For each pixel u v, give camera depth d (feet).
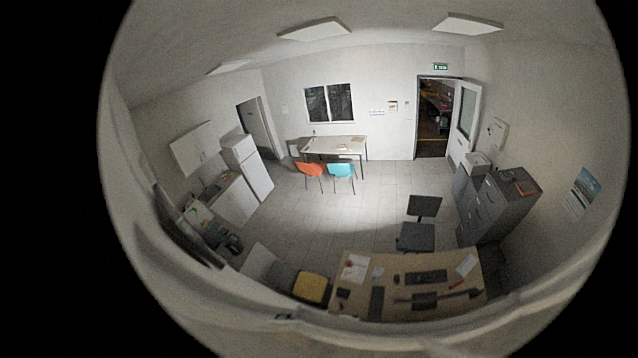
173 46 0.967
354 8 2.788
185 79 3.302
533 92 3.027
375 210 8.140
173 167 3.491
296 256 5.417
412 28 4.791
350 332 1.123
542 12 0.762
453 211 7.116
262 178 8.905
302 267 4.901
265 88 11.373
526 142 3.598
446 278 2.584
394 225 7.056
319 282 3.252
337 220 7.630
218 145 6.294
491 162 6.067
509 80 4.339
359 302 2.364
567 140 1.582
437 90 21.117
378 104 10.721
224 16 1.350
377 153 12.559
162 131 2.906
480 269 2.436
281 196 9.328
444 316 1.492
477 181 5.899
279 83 11.009
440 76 8.990
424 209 5.174
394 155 12.409
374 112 10.957
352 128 11.874
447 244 5.394
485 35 3.960
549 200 1.983
